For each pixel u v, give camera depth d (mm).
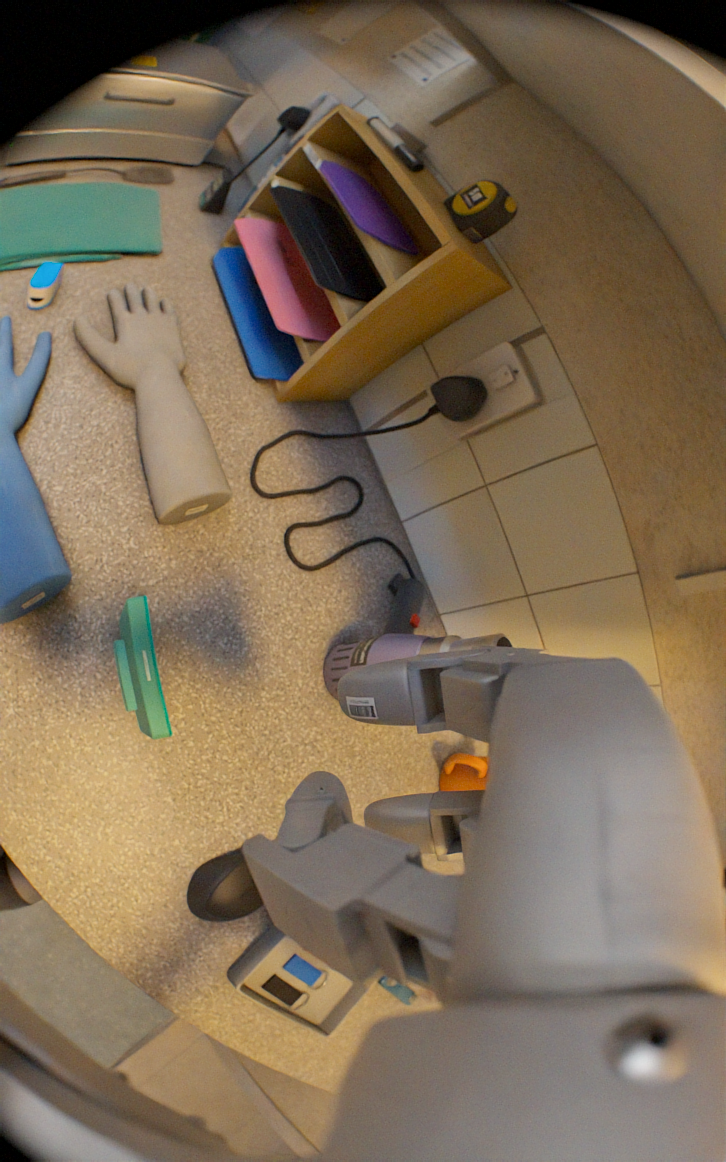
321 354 355
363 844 76
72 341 211
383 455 531
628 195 186
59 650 230
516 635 543
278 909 71
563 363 344
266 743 375
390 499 562
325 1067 305
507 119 166
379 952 60
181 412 275
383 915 56
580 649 494
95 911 202
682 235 157
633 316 274
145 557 299
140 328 248
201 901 269
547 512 440
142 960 216
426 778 543
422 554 573
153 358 260
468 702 115
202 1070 672
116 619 274
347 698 142
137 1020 614
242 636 371
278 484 420
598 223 226
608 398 338
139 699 234
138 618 221
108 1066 431
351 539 497
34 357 170
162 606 310
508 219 229
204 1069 679
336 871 67
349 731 457
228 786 335
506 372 345
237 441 380
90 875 211
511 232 279
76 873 201
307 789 107
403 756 516
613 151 127
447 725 127
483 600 549
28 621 209
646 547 391
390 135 173
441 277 270
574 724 58
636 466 357
